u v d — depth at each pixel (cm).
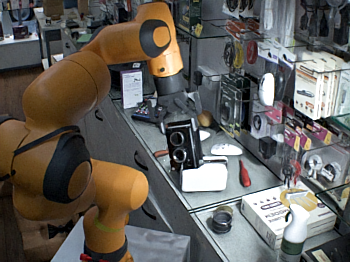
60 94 64.4
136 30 87.9
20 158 62.9
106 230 99.7
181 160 105.5
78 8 455.1
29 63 550.7
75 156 63.6
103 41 92.0
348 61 107.8
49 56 414.2
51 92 63.7
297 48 133.6
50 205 71.2
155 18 92.7
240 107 150.3
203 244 125.8
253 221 125.5
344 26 94.6
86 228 101.6
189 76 214.9
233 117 151.7
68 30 353.6
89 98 69.4
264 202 127.5
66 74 66.7
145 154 170.9
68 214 78.5
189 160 105.0
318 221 119.4
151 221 176.4
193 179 138.4
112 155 241.2
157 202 167.0
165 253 123.5
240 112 151.2
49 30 402.3
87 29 356.1
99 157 288.2
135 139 182.0
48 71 67.1
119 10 277.7
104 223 98.3
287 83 142.6
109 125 233.7
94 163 97.2
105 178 93.8
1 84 500.6
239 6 131.2
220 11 177.5
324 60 115.7
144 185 95.3
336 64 112.0
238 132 168.7
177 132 104.9
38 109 63.6
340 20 92.2
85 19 430.0
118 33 90.3
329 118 125.2
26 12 848.8
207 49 196.3
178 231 148.1
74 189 64.1
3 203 286.3
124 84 197.4
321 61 107.2
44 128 65.0
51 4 439.9
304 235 92.5
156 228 171.6
